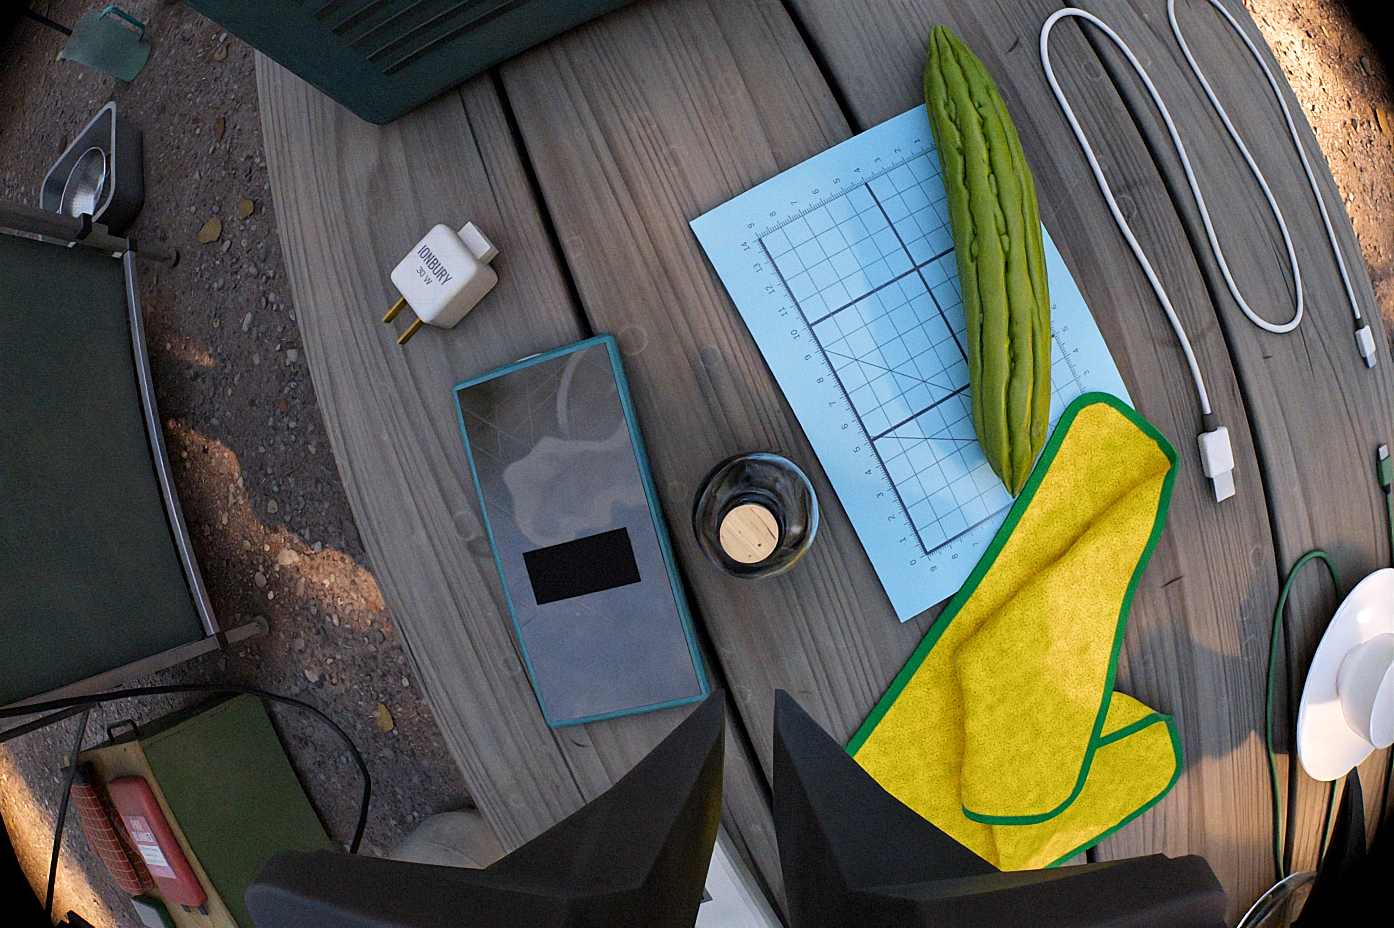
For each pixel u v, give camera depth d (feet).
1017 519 0.891
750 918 0.888
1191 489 0.871
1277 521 0.849
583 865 0.217
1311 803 0.818
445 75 0.911
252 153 3.978
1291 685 0.848
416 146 1.016
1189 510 0.871
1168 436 0.875
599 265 0.980
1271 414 0.844
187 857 2.709
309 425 3.919
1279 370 0.840
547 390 0.957
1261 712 0.847
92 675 2.513
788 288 0.935
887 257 0.916
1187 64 0.843
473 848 3.326
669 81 0.962
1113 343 0.886
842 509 0.943
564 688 0.963
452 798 3.858
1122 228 0.869
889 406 0.920
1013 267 0.777
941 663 0.920
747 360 0.956
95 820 2.644
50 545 2.512
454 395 0.979
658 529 0.943
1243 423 0.854
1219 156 0.844
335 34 0.706
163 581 3.310
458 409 0.977
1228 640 0.860
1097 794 0.881
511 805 1.017
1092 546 0.836
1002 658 0.849
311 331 1.045
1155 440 0.846
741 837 0.970
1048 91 0.886
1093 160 0.869
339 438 1.040
